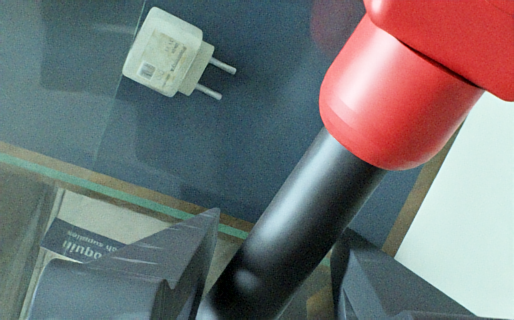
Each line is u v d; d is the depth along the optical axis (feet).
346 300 0.691
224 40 1.970
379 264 0.659
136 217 4.390
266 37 1.963
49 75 2.024
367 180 0.653
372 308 0.608
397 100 0.603
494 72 0.590
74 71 2.018
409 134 0.613
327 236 0.676
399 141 0.616
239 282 0.703
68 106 2.056
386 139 0.616
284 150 2.082
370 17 0.585
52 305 0.511
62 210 4.391
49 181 2.152
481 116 1.935
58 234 1.911
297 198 0.669
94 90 2.036
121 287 0.517
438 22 0.577
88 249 1.905
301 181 0.667
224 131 2.067
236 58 1.987
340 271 0.713
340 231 0.681
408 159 0.628
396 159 0.627
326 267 2.226
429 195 2.088
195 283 0.672
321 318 4.317
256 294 0.699
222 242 4.432
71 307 0.510
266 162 2.097
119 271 0.532
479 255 1.726
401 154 0.623
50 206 3.647
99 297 0.513
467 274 1.752
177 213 2.168
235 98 2.029
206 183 2.129
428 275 1.941
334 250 0.741
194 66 1.927
